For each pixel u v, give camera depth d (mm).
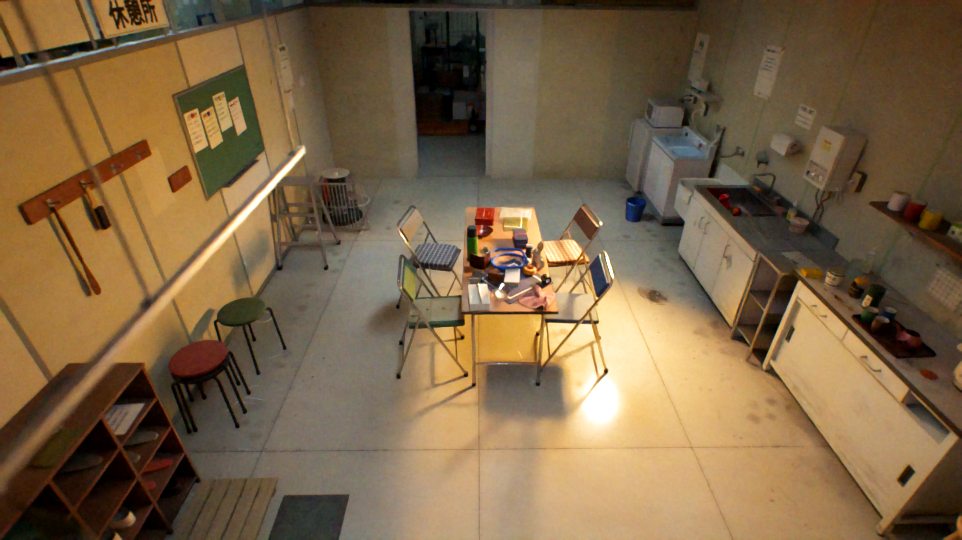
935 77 2690
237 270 3873
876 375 2532
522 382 3422
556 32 5693
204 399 3257
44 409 679
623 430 3079
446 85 10079
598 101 6125
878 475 2538
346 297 4264
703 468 2853
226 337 3703
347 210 5177
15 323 2011
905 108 2879
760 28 4353
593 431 3070
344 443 2974
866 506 2662
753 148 4465
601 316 4073
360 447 2950
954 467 2278
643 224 5525
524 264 3433
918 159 2795
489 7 5541
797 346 3211
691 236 4518
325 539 2474
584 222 3947
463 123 8610
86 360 2378
